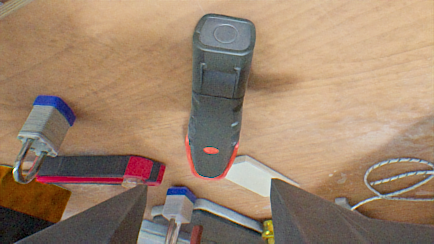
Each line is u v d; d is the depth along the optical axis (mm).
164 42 271
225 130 303
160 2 241
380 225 83
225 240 635
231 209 567
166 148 408
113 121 364
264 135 380
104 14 251
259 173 433
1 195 434
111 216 87
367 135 375
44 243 72
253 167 420
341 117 349
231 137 314
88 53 283
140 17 252
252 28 245
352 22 252
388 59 281
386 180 453
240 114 296
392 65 287
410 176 454
